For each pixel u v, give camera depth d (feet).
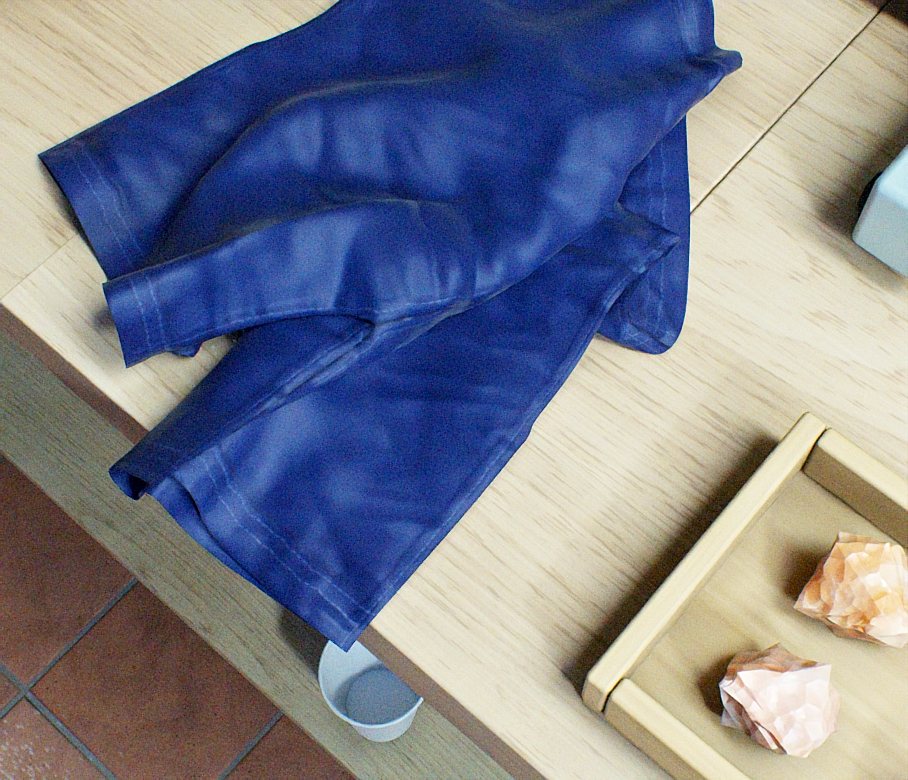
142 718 4.447
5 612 4.602
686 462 1.606
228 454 1.541
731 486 1.593
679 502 1.584
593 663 1.501
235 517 1.565
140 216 1.740
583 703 1.482
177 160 1.767
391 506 1.572
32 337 1.716
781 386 1.650
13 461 4.300
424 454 1.600
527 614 1.525
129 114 1.807
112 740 4.416
